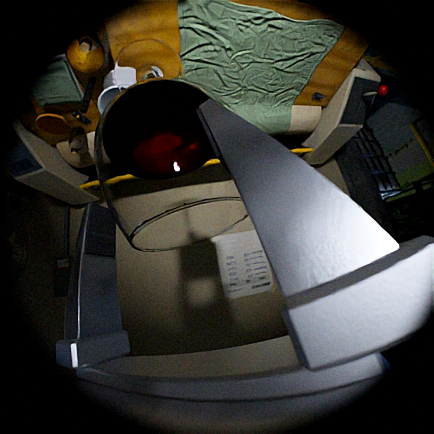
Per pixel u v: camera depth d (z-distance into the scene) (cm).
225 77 37.9
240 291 70.5
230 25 25.6
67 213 72.2
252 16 24.1
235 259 74.1
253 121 52.5
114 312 6.9
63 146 43.4
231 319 67.1
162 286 69.2
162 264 71.8
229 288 70.6
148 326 64.0
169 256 72.9
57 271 62.8
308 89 44.6
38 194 76.4
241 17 24.2
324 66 36.5
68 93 28.9
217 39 28.2
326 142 61.2
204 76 36.7
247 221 79.4
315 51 32.2
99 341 5.5
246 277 72.3
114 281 7.7
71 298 6.1
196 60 32.0
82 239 7.3
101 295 6.8
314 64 35.9
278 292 71.2
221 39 28.3
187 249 74.3
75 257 7.1
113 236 8.8
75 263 6.9
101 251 7.7
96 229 8.0
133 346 61.0
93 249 7.3
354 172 85.0
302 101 49.5
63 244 70.5
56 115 32.2
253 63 35.0
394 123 197.0
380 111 170.1
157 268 71.2
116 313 6.9
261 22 25.4
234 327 66.2
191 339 63.8
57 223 73.0
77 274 6.4
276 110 51.1
